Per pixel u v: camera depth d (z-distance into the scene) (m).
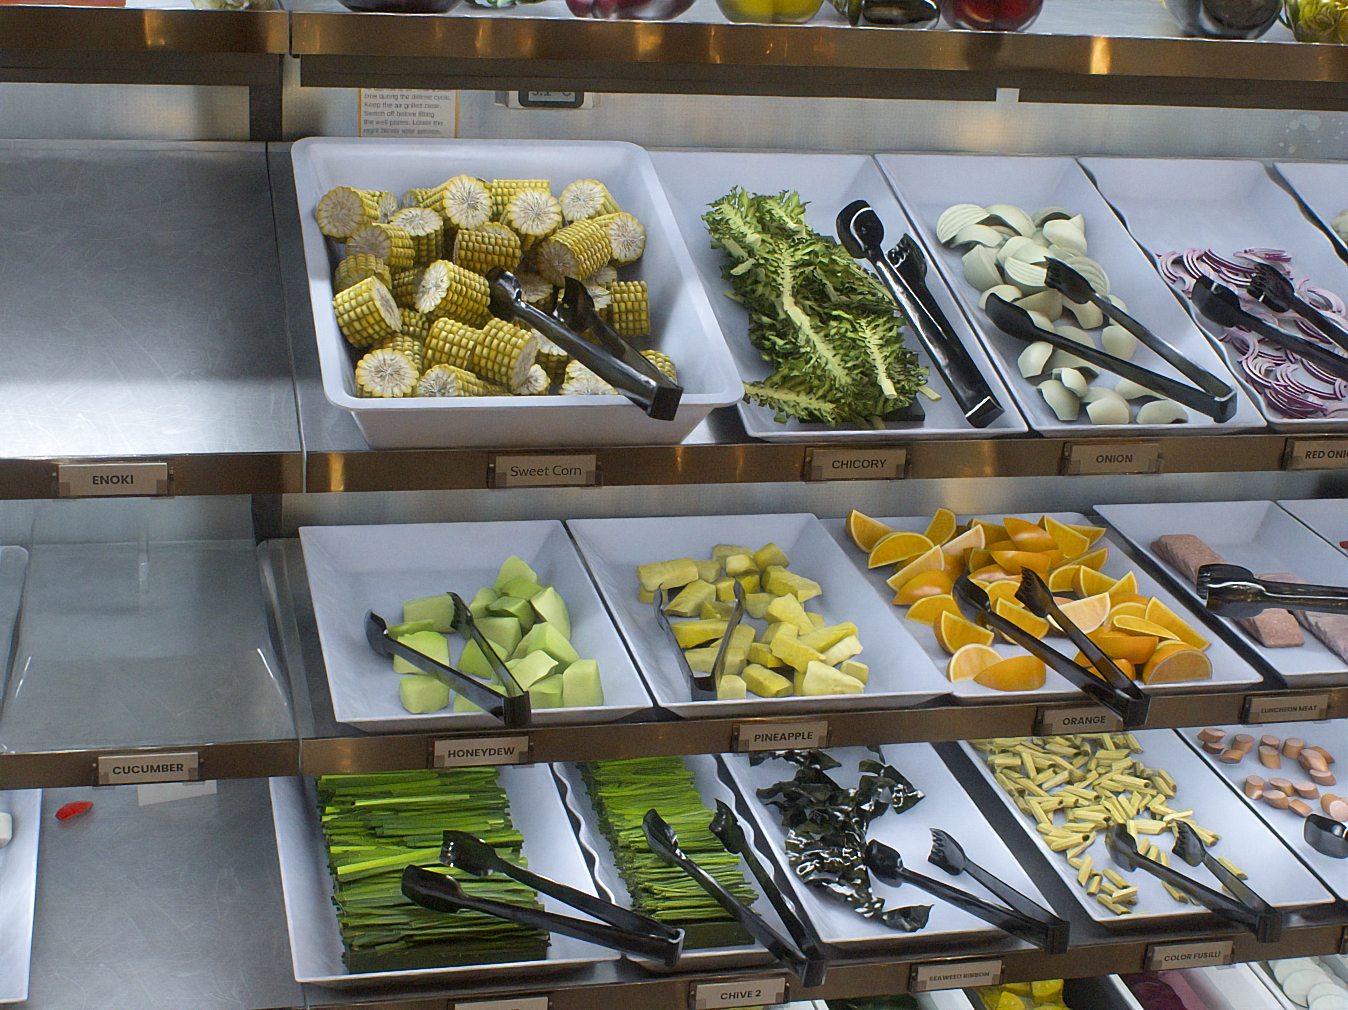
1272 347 2.005
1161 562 2.334
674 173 2.091
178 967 1.878
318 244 1.803
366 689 1.914
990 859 2.091
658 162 2.089
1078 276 1.959
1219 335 2.011
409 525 2.203
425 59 1.760
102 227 1.928
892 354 1.821
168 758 1.777
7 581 2.104
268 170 2.095
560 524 2.231
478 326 1.797
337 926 1.948
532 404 1.651
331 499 2.236
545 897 2.014
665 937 1.882
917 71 1.862
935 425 1.827
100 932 1.921
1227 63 1.913
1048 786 2.280
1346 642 2.122
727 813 2.052
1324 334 1.989
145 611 2.058
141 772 1.776
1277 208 2.204
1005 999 2.305
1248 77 1.923
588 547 2.206
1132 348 1.950
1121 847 2.116
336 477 1.684
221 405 1.729
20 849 1.999
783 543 2.284
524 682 1.892
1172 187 2.232
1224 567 2.185
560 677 1.910
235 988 1.854
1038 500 2.432
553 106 2.125
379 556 2.182
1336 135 2.354
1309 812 2.254
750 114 2.192
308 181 1.888
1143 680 2.032
